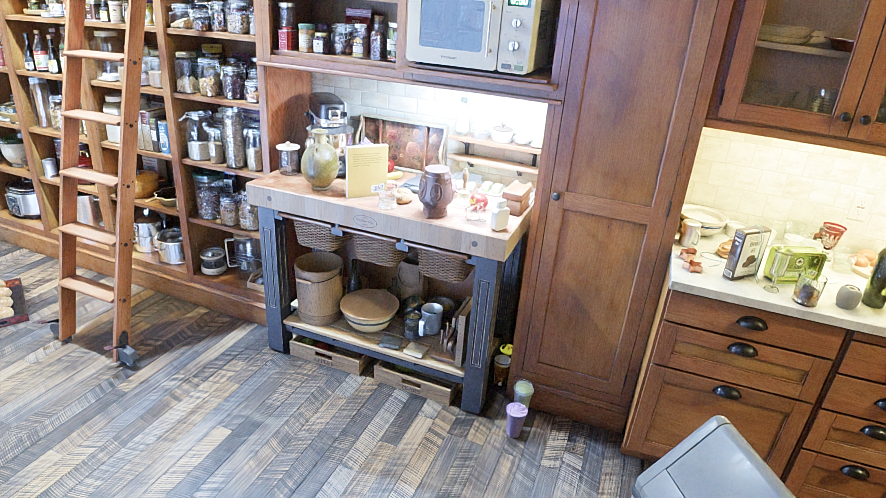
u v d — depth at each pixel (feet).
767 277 6.481
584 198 7.139
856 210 7.087
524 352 8.348
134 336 9.466
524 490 7.130
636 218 6.993
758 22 5.875
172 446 7.326
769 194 7.433
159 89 9.190
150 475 6.859
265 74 8.173
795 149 7.113
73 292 9.046
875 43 5.549
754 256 6.298
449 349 8.100
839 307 5.918
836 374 6.034
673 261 6.700
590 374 8.113
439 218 7.410
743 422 6.683
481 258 7.308
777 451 6.626
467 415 8.344
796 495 6.754
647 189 6.835
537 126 8.228
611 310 7.615
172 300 10.599
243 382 8.630
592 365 8.045
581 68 6.557
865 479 6.279
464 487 7.111
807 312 5.820
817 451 6.486
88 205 11.235
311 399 8.406
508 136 8.146
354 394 8.586
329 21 8.751
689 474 4.368
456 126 8.395
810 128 6.071
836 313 5.789
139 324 9.796
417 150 9.021
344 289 9.798
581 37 6.426
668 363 6.717
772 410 6.490
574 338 7.984
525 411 7.823
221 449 7.360
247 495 6.730
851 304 5.819
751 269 6.379
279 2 7.753
